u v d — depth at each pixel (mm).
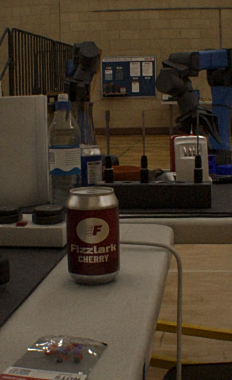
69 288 768
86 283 778
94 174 1349
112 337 608
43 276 805
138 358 561
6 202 1306
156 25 13599
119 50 13803
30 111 1279
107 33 13778
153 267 852
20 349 580
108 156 1273
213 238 1149
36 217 959
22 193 1297
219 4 13327
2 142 1287
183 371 1635
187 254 3788
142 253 928
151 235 1041
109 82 13934
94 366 541
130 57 13779
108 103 14030
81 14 13786
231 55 1871
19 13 13974
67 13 13825
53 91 9609
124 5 13623
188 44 13570
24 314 677
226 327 2582
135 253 929
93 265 767
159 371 2184
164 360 1961
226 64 1873
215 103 1916
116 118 14058
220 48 13468
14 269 840
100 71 13941
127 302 712
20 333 621
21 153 1284
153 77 13781
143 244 949
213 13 13379
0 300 711
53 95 9689
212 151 1929
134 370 534
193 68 1694
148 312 679
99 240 763
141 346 588
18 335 615
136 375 529
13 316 670
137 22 13646
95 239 762
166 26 13572
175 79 1651
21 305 706
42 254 917
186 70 1685
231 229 1141
